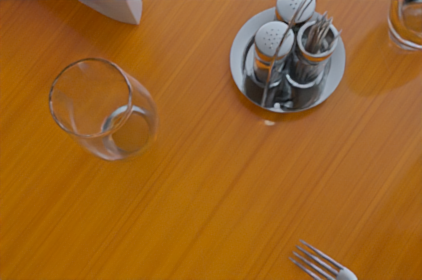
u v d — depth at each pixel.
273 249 0.414
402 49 0.447
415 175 0.420
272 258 0.413
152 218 0.429
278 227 0.418
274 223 0.419
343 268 0.405
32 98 0.466
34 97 0.466
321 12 0.462
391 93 0.438
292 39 0.366
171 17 0.474
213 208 0.427
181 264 0.418
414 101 0.435
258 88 0.431
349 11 0.460
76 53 0.474
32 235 0.435
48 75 0.470
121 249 0.425
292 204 0.422
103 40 0.475
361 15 0.458
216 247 0.419
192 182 0.434
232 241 0.419
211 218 0.425
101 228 0.431
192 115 0.449
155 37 0.471
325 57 0.365
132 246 0.425
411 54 0.445
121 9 0.446
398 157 0.424
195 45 0.465
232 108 0.447
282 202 0.423
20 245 0.434
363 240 0.410
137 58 0.467
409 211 0.413
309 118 0.439
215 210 0.426
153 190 0.435
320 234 0.414
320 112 0.439
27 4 0.490
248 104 0.447
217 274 0.413
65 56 0.474
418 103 0.434
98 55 0.471
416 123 0.430
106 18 0.480
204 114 0.448
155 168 0.440
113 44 0.473
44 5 0.488
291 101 0.425
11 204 0.443
